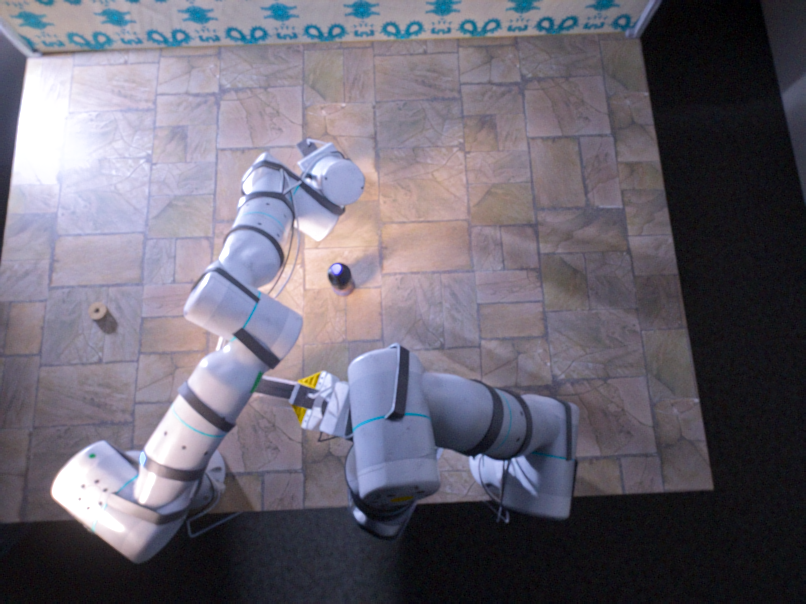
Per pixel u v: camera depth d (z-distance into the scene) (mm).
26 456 1301
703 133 2518
